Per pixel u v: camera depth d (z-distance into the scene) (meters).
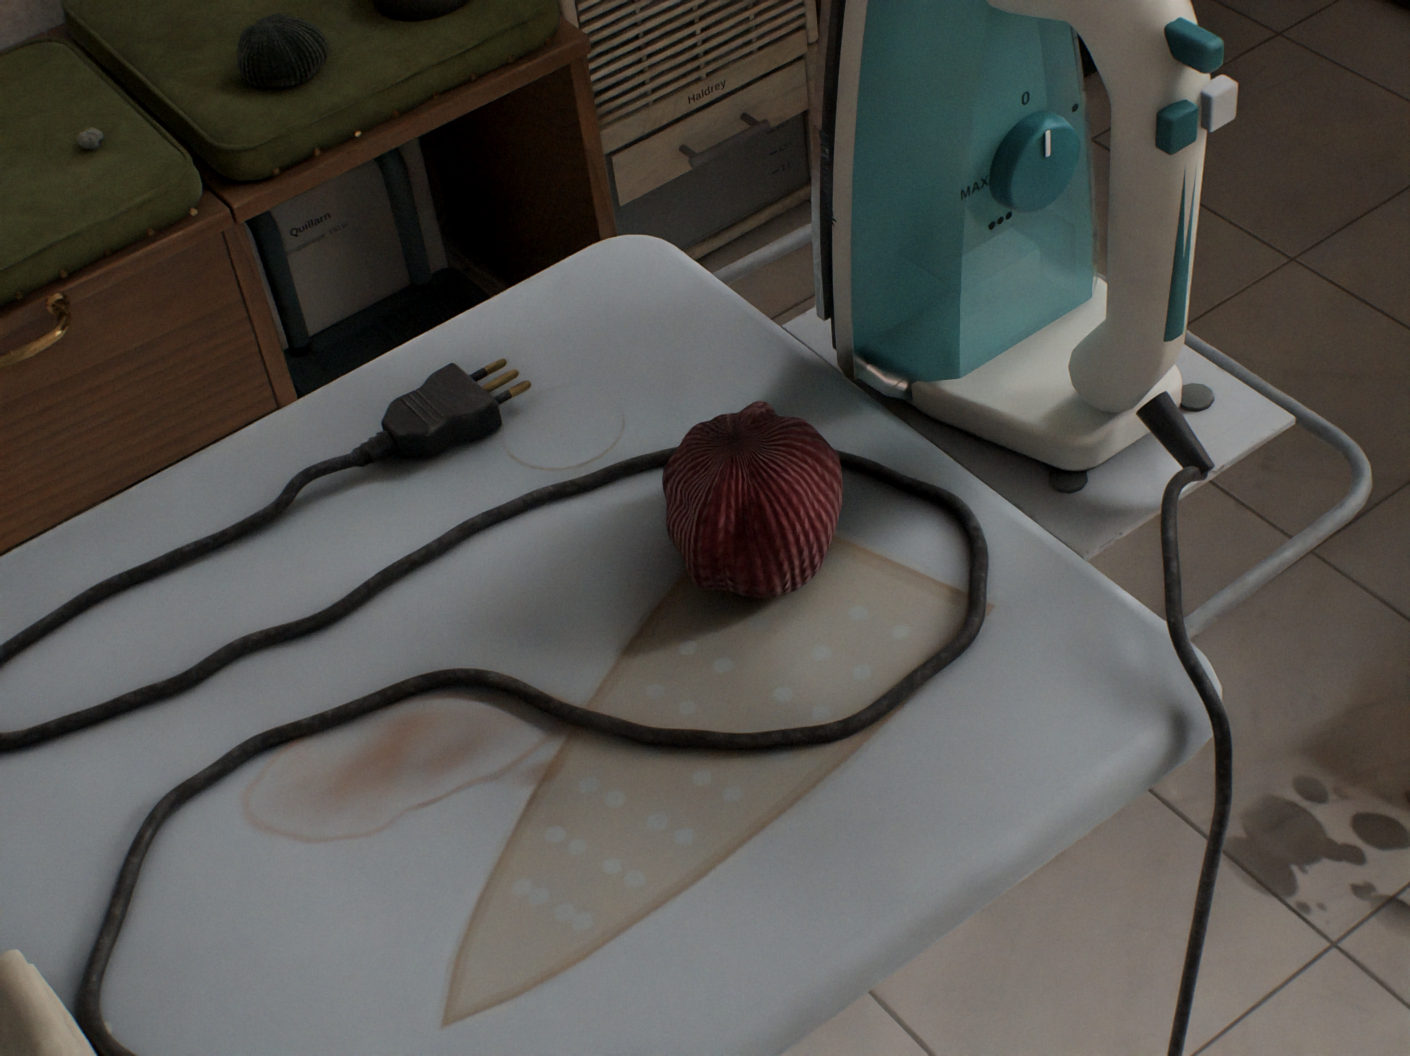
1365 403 2.179
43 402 1.888
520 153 2.243
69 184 1.858
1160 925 1.771
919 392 0.905
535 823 0.768
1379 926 1.751
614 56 2.200
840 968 0.717
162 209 1.855
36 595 0.874
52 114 1.939
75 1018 0.729
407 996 0.722
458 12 1.993
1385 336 2.247
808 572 0.822
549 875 0.752
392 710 0.812
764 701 0.798
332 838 0.772
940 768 0.768
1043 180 0.848
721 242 2.432
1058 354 0.905
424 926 0.742
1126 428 0.878
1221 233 2.391
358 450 0.899
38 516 1.947
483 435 0.913
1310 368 2.223
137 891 0.764
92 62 2.004
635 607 0.837
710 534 0.805
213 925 0.751
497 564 0.861
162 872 0.769
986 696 0.789
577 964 0.725
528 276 2.390
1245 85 2.582
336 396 0.943
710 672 0.810
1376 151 2.468
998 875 0.742
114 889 0.766
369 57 1.953
